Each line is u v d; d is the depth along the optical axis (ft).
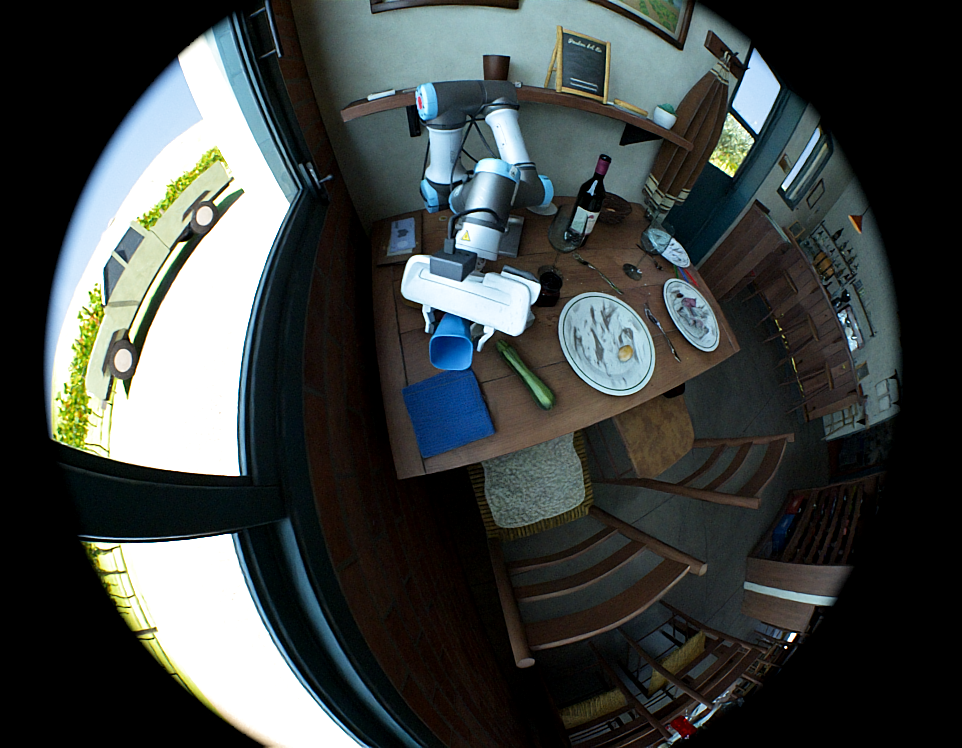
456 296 1.100
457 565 2.831
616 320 1.772
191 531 0.197
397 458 1.432
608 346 1.687
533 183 1.070
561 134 1.757
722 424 3.775
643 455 2.304
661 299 1.912
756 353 4.500
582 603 2.699
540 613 2.682
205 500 0.283
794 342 3.650
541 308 1.822
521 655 0.575
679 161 1.703
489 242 0.938
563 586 1.121
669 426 2.411
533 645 0.638
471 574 3.025
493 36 0.662
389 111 1.258
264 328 0.718
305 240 1.067
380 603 0.782
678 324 1.727
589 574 1.165
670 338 1.755
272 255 0.808
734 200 2.586
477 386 1.553
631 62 0.679
